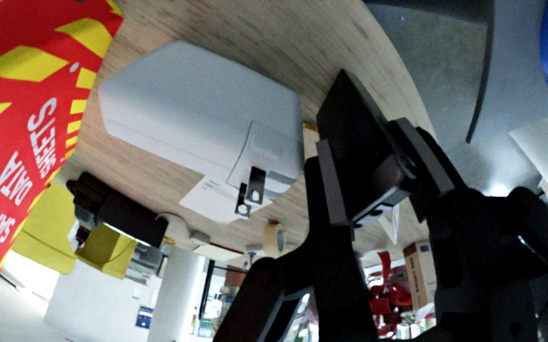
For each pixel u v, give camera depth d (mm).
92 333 2990
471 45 623
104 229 2510
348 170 73
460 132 1095
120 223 255
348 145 77
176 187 235
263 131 76
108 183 260
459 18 192
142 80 60
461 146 1194
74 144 178
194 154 70
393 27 705
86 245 2210
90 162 218
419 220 53
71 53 60
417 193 52
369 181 58
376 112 69
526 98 105
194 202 259
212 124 65
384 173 51
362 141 67
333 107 102
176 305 2921
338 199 52
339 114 93
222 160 71
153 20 88
